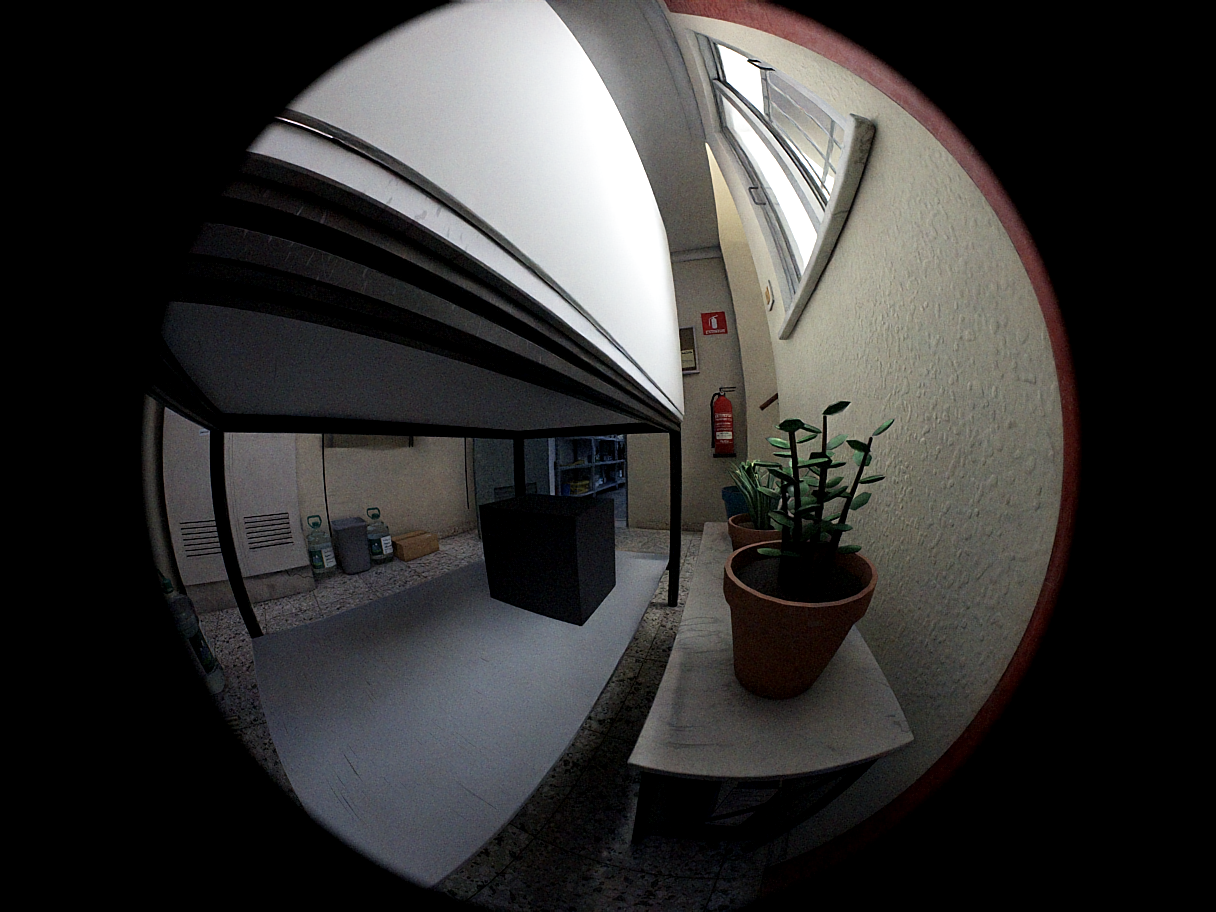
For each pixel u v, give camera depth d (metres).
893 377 0.196
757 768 0.081
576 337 0.248
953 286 0.064
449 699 0.305
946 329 0.091
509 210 0.127
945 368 0.105
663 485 2.259
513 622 0.609
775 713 0.129
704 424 2.126
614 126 0.361
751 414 1.848
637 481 2.344
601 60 0.331
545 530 0.641
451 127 0.061
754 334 1.812
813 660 0.127
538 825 0.151
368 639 0.382
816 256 0.284
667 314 0.781
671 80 0.445
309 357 0.159
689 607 0.333
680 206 1.499
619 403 0.388
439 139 0.059
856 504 0.147
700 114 0.629
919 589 0.126
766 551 0.189
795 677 0.133
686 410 2.179
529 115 0.113
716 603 0.334
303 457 0.897
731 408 1.926
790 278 0.568
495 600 0.713
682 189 1.319
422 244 0.092
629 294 0.384
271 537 0.525
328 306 0.068
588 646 0.530
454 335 0.129
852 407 0.317
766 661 0.147
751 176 0.551
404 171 0.055
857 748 0.054
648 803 0.115
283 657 0.157
